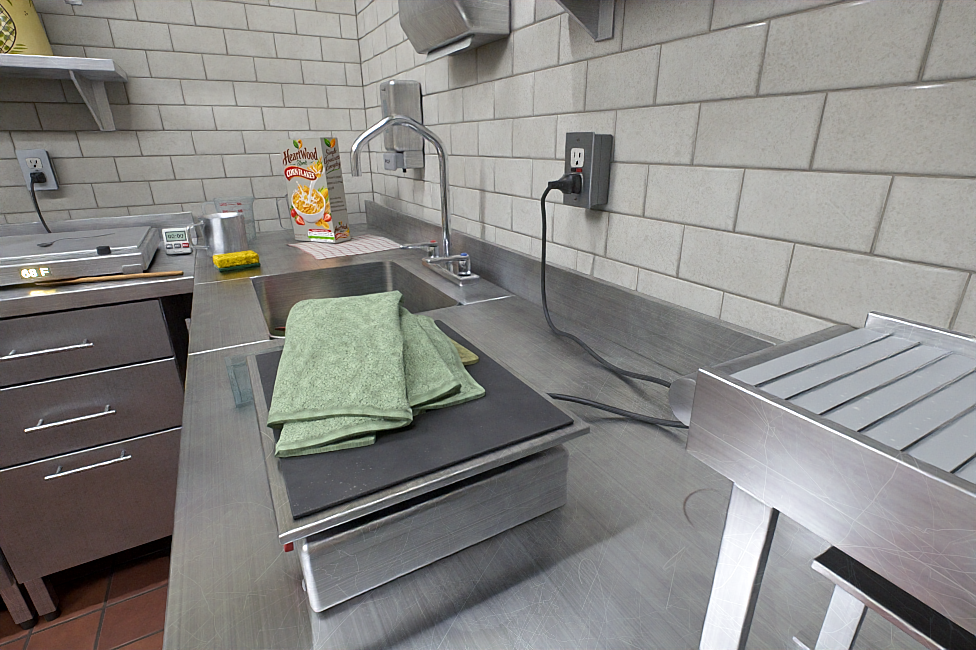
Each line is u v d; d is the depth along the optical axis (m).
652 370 0.678
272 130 1.734
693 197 0.651
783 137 0.536
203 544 0.391
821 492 0.151
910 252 0.455
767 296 0.586
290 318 0.444
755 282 0.596
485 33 0.925
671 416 0.565
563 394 0.581
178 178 1.641
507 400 0.428
